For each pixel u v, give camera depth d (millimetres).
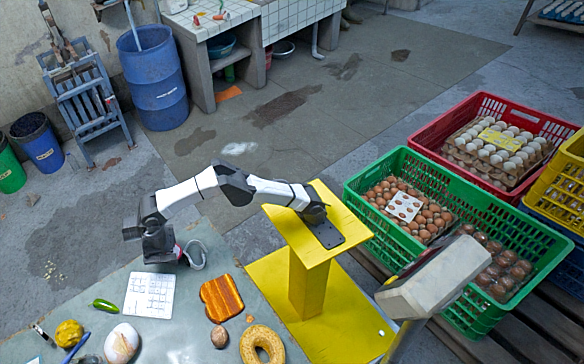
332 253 936
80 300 1004
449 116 1699
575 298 1230
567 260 1204
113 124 2452
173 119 2629
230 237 1851
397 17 3285
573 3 2531
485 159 1568
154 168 2397
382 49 2920
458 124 1832
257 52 2638
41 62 2349
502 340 1275
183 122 2729
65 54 2210
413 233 1382
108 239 2014
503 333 1198
